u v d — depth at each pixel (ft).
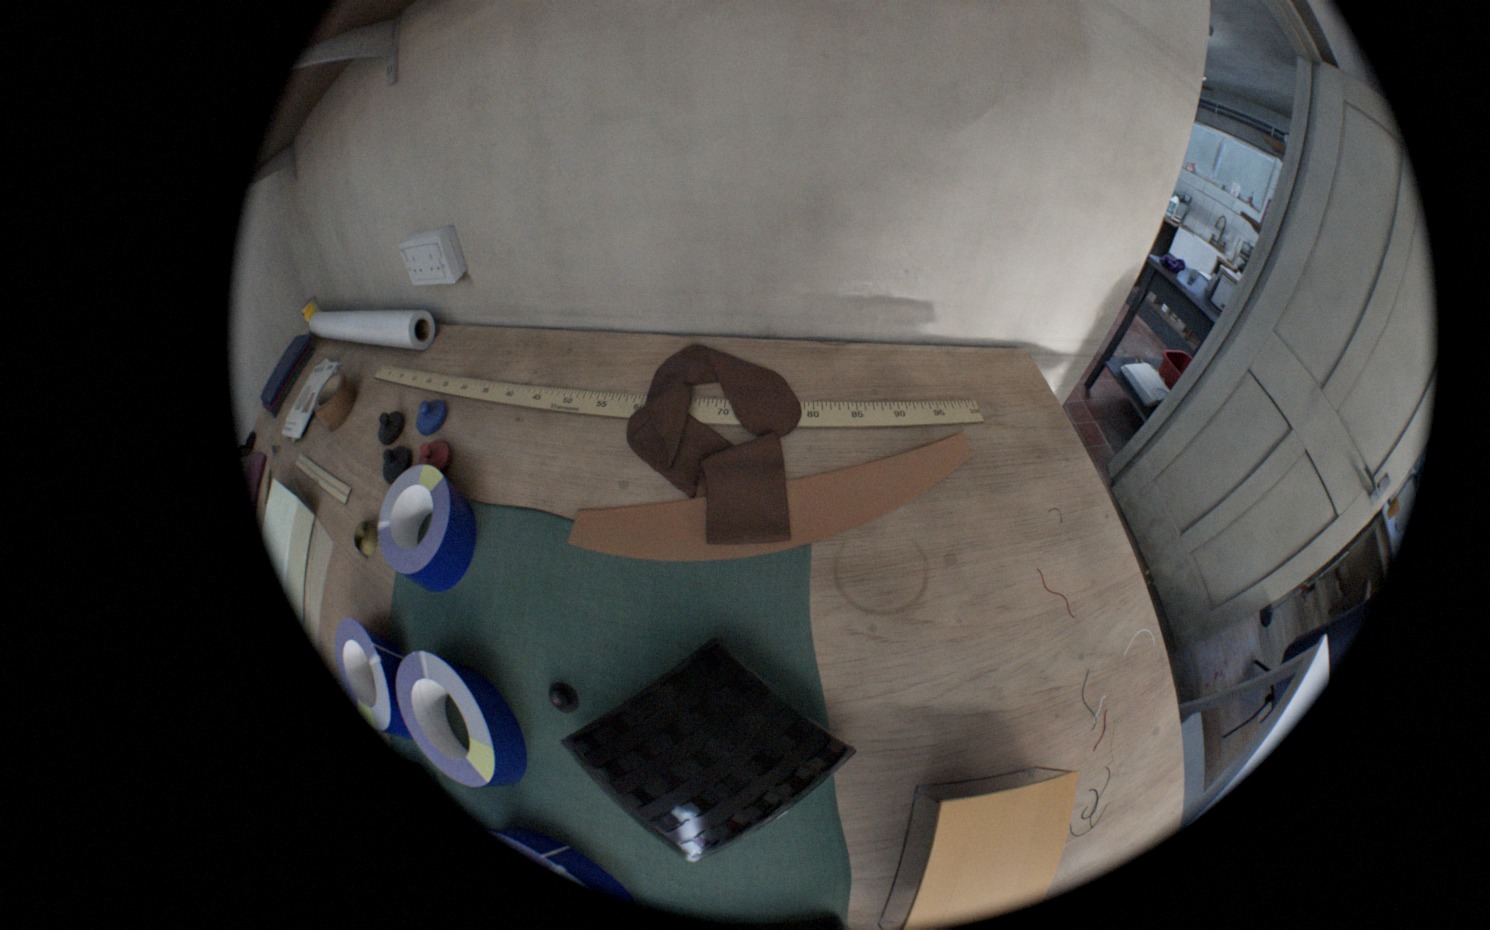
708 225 1.386
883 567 0.926
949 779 0.405
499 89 0.857
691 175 1.251
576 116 1.027
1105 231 1.470
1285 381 1.730
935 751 0.483
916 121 1.180
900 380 1.550
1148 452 3.687
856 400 1.438
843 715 0.578
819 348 1.660
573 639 0.595
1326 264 1.142
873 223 1.432
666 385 1.346
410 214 1.041
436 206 1.074
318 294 0.999
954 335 1.825
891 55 1.024
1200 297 3.525
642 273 1.489
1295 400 1.566
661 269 1.487
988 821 0.209
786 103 1.119
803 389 1.455
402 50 0.468
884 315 1.720
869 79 1.079
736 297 1.607
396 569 0.372
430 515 0.671
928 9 0.909
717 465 1.093
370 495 0.557
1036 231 1.473
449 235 1.136
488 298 1.458
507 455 0.978
